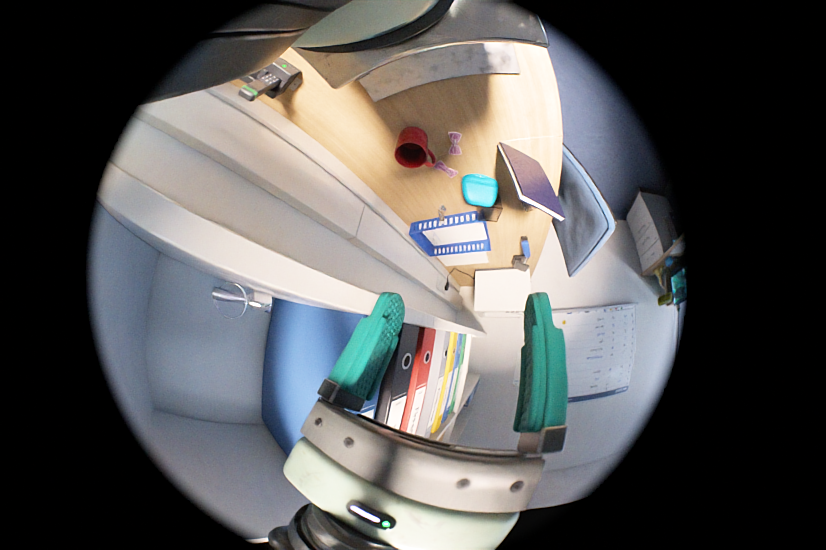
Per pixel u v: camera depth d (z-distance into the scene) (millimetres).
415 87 235
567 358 787
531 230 610
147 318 94
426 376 290
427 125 334
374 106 299
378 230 600
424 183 546
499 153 348
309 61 75
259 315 319
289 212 386
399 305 124
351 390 74
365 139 406
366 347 91
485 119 267
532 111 183
